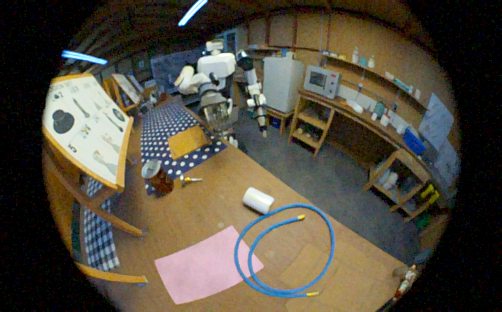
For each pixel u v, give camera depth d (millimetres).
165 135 606
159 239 216
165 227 251
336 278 131
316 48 1261
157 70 2251
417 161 400
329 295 94
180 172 415
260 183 396
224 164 457
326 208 1085
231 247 236
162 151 501
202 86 425
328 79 1032
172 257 185
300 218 286
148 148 516
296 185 1347
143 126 713
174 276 142
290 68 1322
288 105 1726
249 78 859
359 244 189
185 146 512
